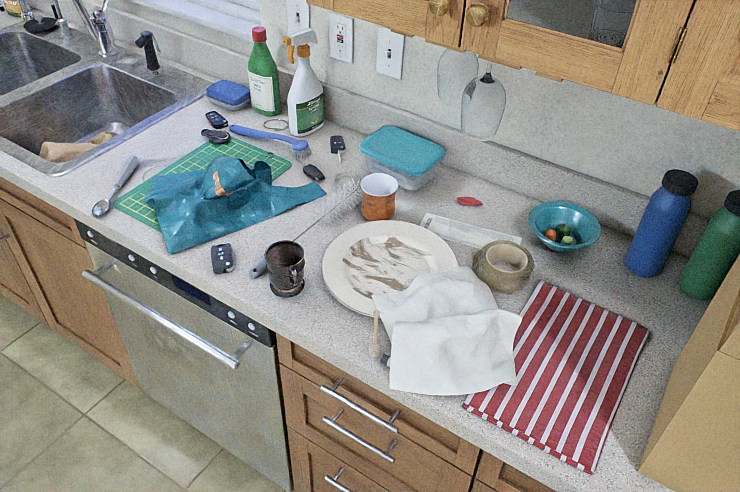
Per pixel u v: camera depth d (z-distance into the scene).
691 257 1.200
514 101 1.346
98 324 1.852
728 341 0.724
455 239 1.326
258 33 1.531
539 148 1.378
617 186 1.318
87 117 1.899
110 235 1.345
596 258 1.296
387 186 1.353
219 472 1.879
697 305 1.205
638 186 1.298
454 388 1.029
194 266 1.244
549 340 1.123
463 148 1.468
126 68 1.842
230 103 1.671
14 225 1.768
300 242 1.306
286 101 1.714
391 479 1.327
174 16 1.802
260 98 1.641
